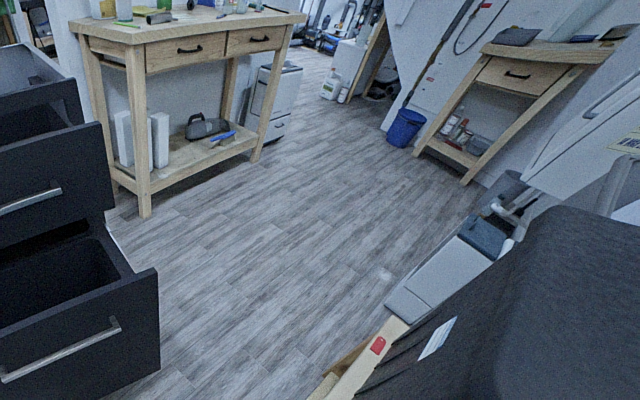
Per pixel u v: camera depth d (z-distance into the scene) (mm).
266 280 1399
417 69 1843
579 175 782
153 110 1490
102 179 569
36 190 521
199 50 971
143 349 860
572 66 1396
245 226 1577
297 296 1357
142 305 658
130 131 1333
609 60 1368
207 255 1469
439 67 1741
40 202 546
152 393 1137
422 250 1547
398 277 1436
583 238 325
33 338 564
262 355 1214
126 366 904
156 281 606
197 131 1568
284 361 1202
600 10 1326
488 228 916
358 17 3233
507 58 1417
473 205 1830
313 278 1412
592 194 501
